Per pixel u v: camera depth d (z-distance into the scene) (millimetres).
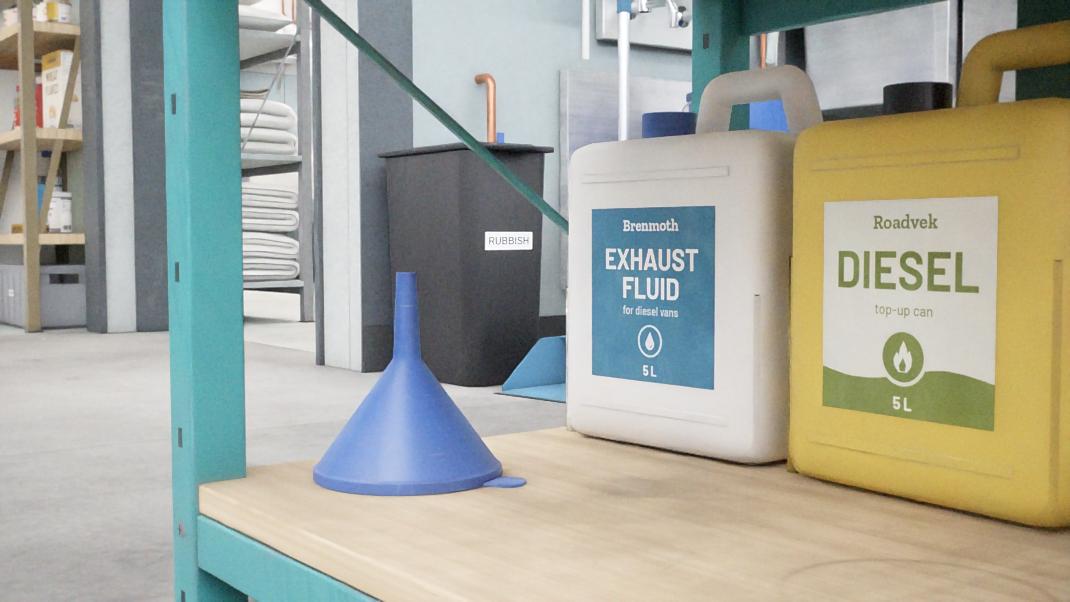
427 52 2575
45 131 3591
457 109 2628
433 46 2583
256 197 3934
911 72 2869
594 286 838
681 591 490
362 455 686
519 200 2286
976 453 604
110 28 3534
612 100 2857
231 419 717
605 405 833
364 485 674
